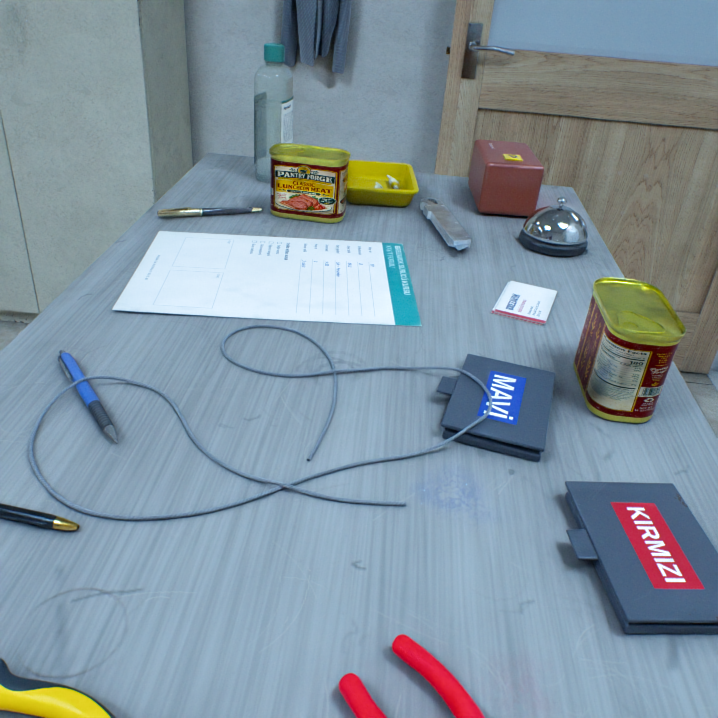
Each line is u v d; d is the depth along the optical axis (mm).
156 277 722
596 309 570
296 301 699
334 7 2105
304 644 364
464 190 1052
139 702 331
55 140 2070
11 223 2227
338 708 335
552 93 2047
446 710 338
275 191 883
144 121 2016
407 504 459
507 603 396
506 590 404
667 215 2216
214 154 1125
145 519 429
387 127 2351
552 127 2110
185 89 2311
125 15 1871
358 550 422
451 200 1007
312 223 889
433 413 550
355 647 364
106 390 546
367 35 2209
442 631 377
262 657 356
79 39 1915
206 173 1037
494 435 507
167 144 2195
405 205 961
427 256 822
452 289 749
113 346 603
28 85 1993
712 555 419
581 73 2012
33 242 2255
